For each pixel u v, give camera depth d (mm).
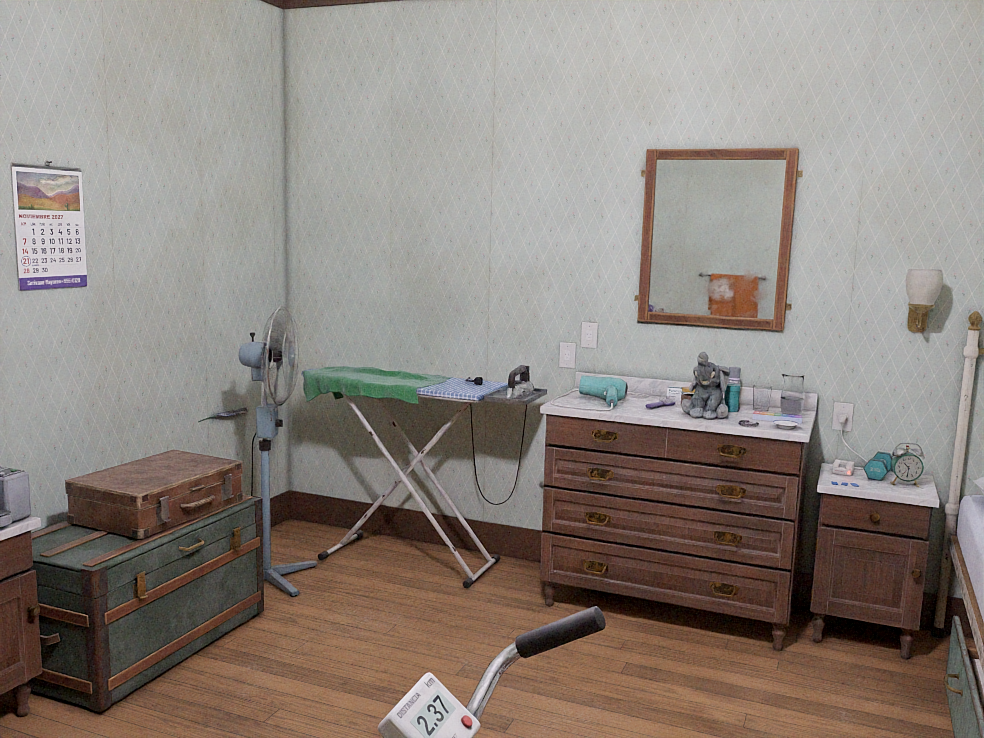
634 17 3770
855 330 3623
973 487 3543
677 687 3168
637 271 3924
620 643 3491
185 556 3196
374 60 4252
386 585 3985
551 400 3754
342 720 2899
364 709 2968
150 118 3657
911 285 3355
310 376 4216
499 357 4234
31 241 3180
